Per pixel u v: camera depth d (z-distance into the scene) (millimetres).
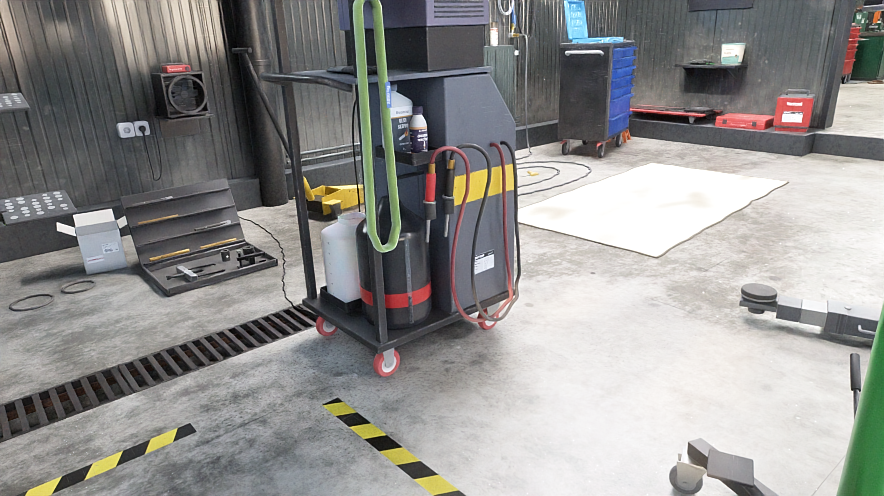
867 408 974
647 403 1844
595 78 5053
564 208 3844
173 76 3672
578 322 2365
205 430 1797
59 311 2643
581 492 1502
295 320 2476
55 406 1947
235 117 4043
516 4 5464
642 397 1874
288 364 2142
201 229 3212
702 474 1435
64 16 3295
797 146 5043
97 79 3468
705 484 1512
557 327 2332
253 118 3954
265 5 3991
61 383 2078
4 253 3264
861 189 4024
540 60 5851
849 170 4531
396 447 1690
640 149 5586
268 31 4046
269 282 2869
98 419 1870
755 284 2346
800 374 1963
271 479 1587
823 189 4059
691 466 1436
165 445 1737
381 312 1902
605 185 4354
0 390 2049
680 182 4362
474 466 1605
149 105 3680
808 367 2001
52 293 2839
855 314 2125
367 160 1661
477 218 1963
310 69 4310
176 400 1953
